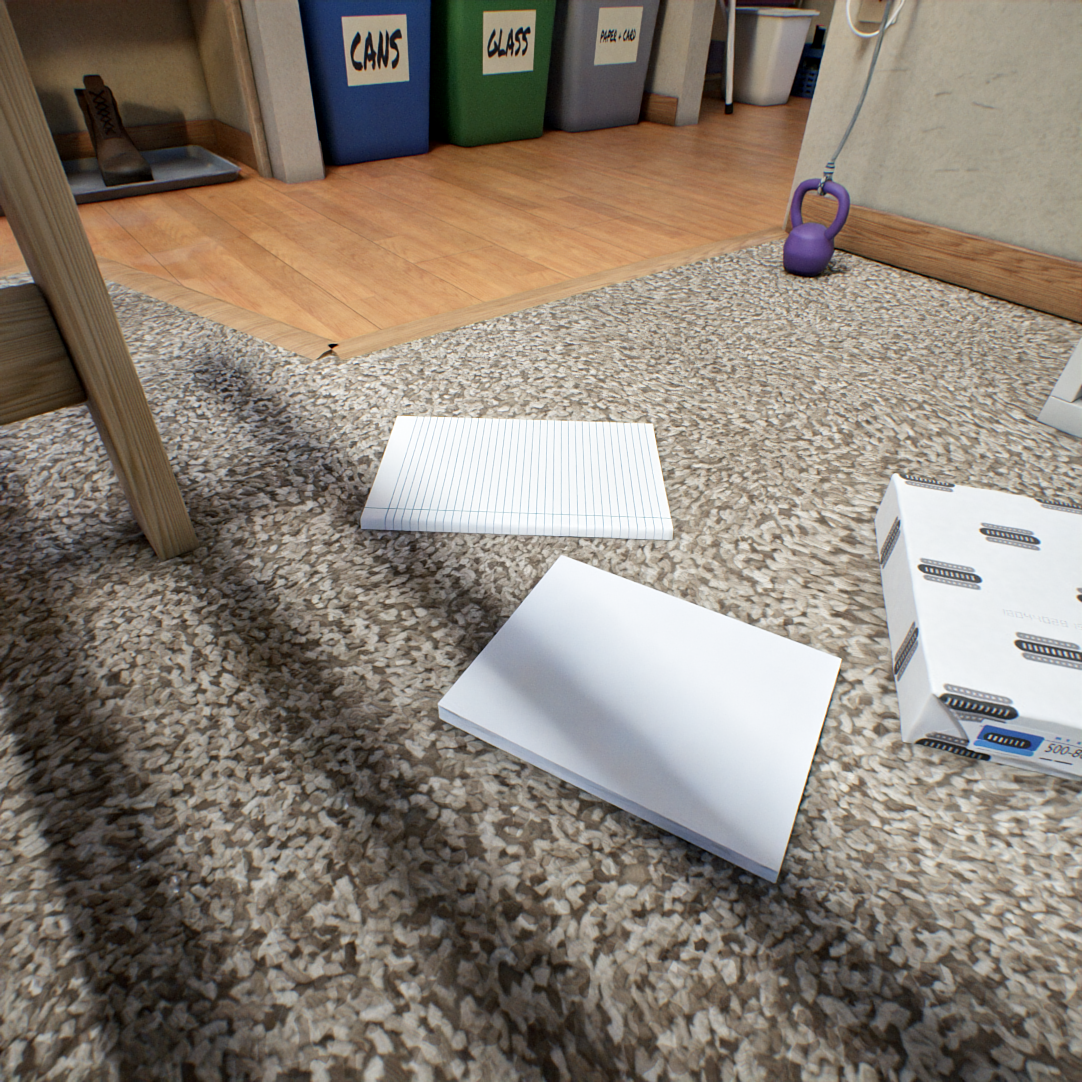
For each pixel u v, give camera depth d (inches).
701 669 21.94
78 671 22.22
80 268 19.78
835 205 53.75
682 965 15.93
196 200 64.51
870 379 38.17
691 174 73.49
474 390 36.71
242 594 24.98
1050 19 40.10
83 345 20.82
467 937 16.34
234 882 17.23
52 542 27.06
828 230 48.04
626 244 55.30
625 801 18.58
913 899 17.09
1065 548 23.85
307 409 35.07
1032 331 43.42
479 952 16.09
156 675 22.14
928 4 44.50
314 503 29.12
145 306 45.19
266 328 42.02
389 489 29.27
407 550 26.90
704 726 20.29
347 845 18.00
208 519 28.24
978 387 37.62
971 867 17.70
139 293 46.92
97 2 67.95
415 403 35.61
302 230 57.55
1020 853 17.99
